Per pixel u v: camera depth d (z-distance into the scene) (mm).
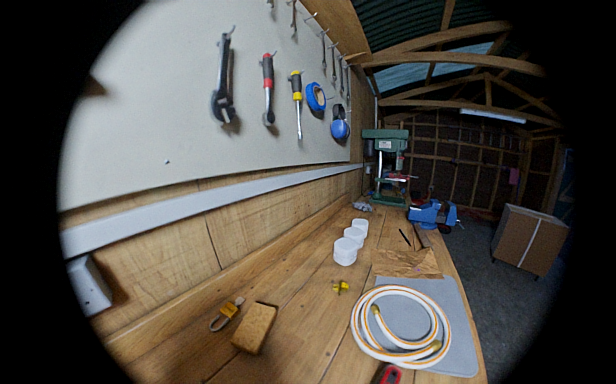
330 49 564
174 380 95
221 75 197
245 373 152
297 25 346
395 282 377
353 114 1068
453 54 702
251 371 158
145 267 165
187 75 166
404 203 1258
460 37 629
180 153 197
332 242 612
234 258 359
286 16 295
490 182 2382
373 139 1303
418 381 126
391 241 602
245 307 297
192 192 250
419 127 3057
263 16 237
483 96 1732
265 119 304
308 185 648
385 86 1876
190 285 247
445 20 559
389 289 340
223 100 214
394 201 1319
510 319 523
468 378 94
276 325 262
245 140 316
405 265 442
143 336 120
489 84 1180
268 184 412
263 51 283
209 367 144
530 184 1606
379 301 321
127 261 137
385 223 778
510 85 989
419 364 148
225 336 214
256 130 337
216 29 169
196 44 154
